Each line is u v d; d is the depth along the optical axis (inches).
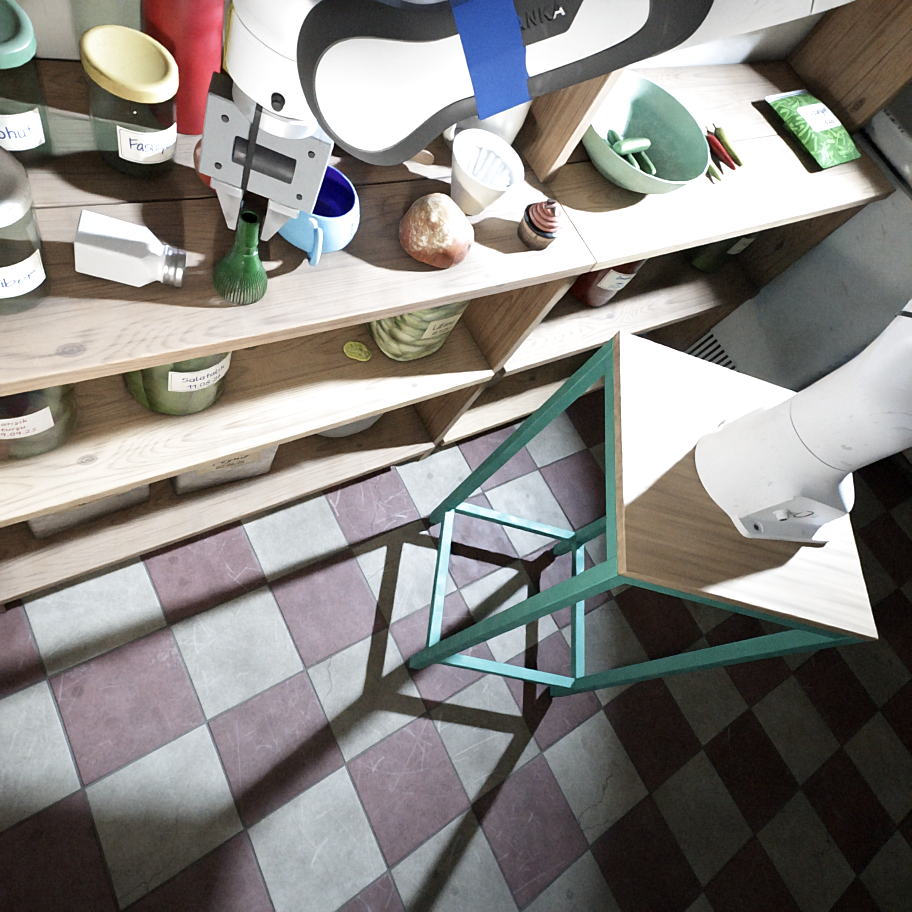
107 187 29.60
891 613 82.41
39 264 24.63
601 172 43.80
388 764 53.31
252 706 51.43
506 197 39.81
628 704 63.67
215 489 52.70
